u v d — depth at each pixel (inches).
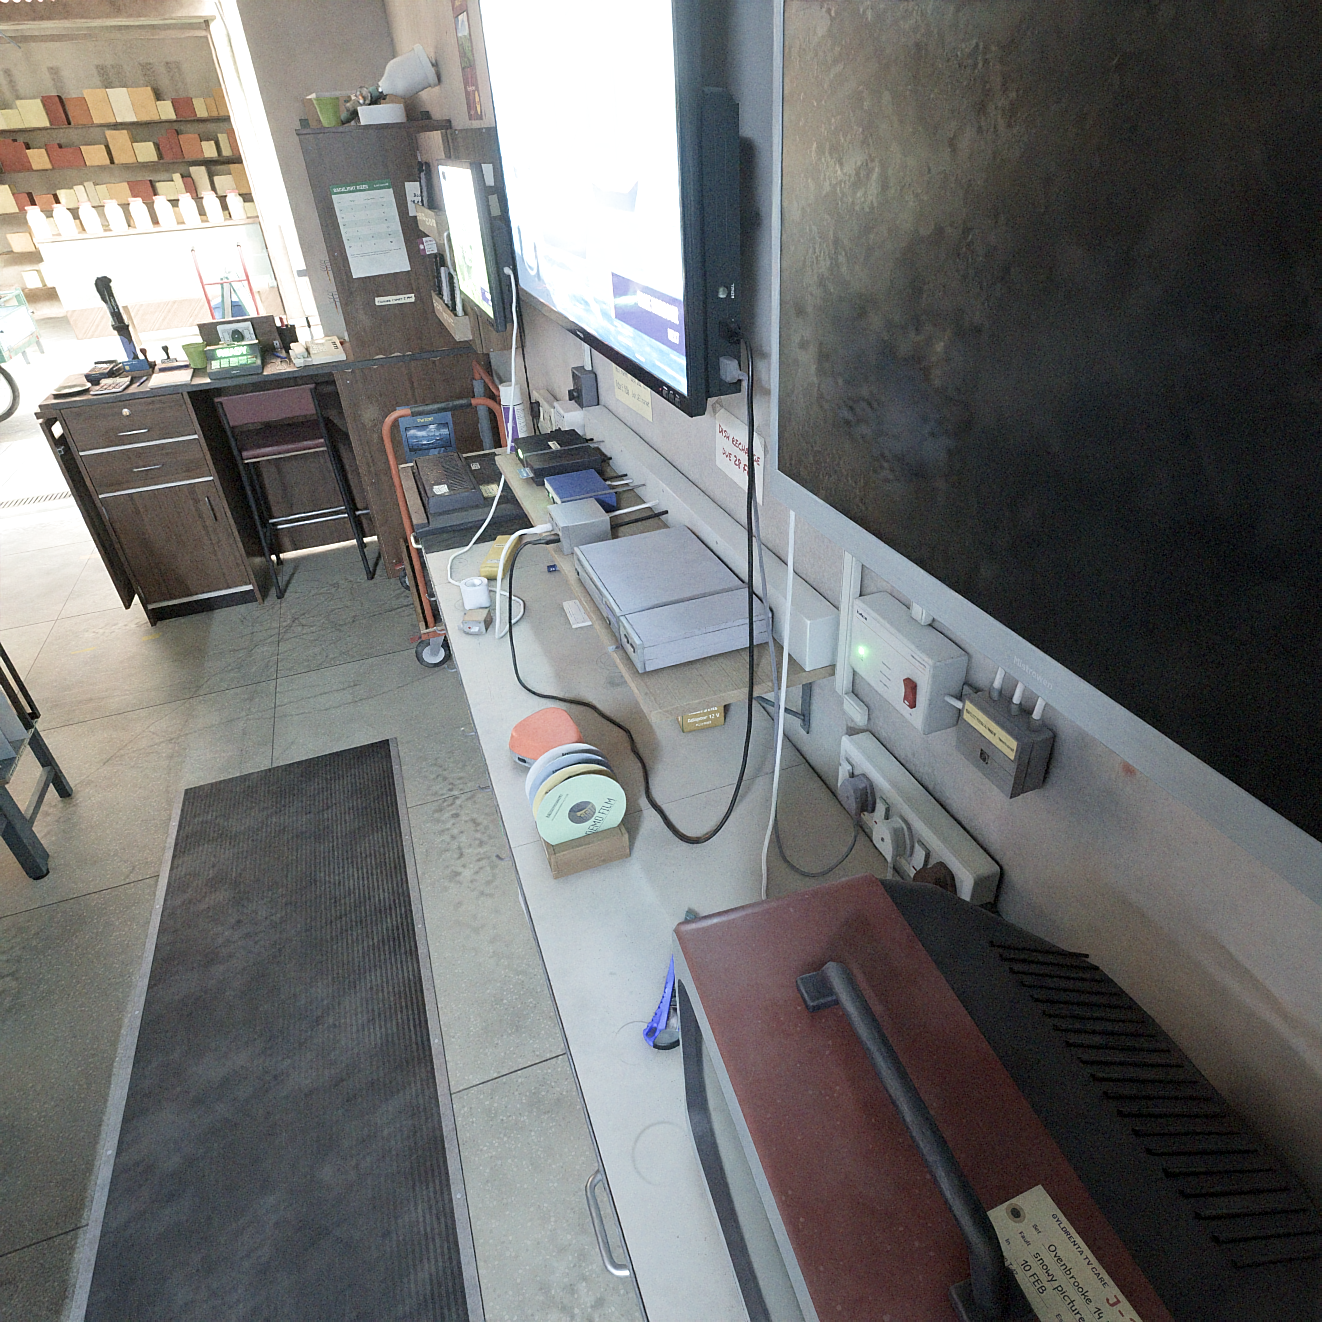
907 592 24.67
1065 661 19.28
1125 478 16.50
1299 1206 19.88
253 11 149.96
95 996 76.61
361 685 117.74
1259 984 23.48
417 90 116.42
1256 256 13.16
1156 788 25.33
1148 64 14.07
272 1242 58.43
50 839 94.80
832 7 21.63
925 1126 17.64
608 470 68.87
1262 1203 19.56
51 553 164.52
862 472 25.60
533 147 53.71
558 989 37.71
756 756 50.53
